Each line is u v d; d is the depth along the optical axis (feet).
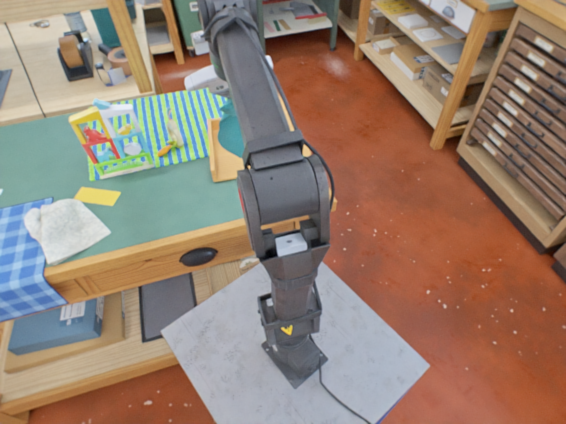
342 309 2.401
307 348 1.989
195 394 4.867
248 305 2.435
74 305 4.701
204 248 3.131
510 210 6.457
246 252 3.372
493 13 5.710
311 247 1.397
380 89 9.268
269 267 1.261
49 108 3.962
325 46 10.742
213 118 3.535
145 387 4.937
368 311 2.388
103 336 4.662
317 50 10.604
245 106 1.274
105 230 2.872
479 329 5.323
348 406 2.038
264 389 2.105
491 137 6.329
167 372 5.053
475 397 4.759
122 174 3.285
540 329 5.300
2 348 4.719
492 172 6.543
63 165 3.380
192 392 4.884
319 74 9.784
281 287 1.350
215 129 3.599
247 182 1.142
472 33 6.004
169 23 9.445
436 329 5.340
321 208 1.202
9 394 4.365
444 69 8.009
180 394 4.872
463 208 6.759
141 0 9.371
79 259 2.729
